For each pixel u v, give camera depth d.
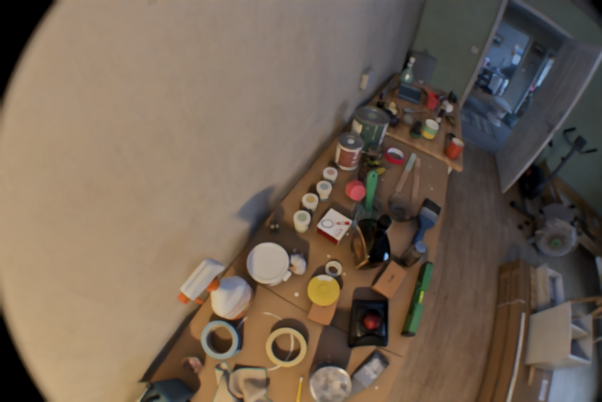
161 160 0.272
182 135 0.290
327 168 0.769
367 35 0.764
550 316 0.771
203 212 0.421
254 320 0.502
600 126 1.126
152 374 0.378
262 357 0.448
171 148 0.281
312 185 0.788
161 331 0.393
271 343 0.453
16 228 0.074
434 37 1.857
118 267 0.247
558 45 1.829
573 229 1.161
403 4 0.993
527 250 1.585
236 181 0.488
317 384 0.343
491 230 1.691
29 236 0.093
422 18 1.750
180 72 0.228
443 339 1.129
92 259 0.195
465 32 1.616
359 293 0.573
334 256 0.634
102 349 0.217
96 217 0.191
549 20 0.884
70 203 0.147
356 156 0.796
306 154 0.812
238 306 0.444
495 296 1.307
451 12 1.526
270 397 0.388
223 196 0.465
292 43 0.409
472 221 1.731
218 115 0.342
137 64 0.164
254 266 0.522
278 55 0.395
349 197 0.771
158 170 0.274
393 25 1.028
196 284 0.294
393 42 1.222
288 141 0.635
